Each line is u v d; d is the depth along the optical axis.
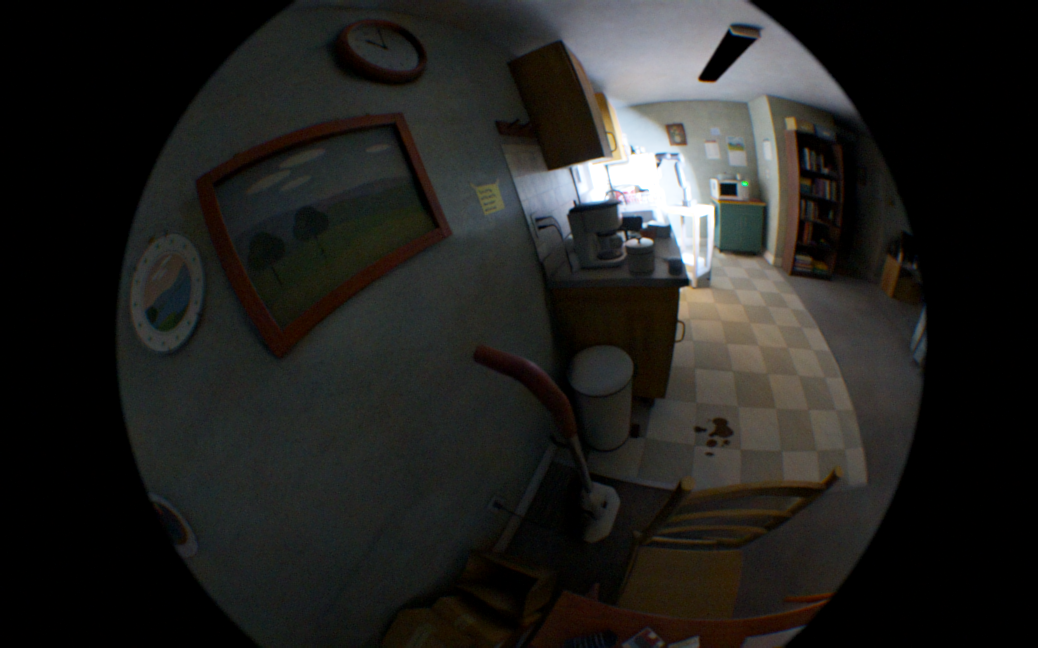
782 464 0.603
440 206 0.514
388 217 0.419
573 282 0.992
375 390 0.438
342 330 0.372
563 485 1.115
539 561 0.804
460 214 0.604
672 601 0.281
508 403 0.873
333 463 0.339
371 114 0.308
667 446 1.060
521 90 0.745
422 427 0.546
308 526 0.251
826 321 0.914
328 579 0.231
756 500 0.574
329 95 0.203
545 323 1.091
